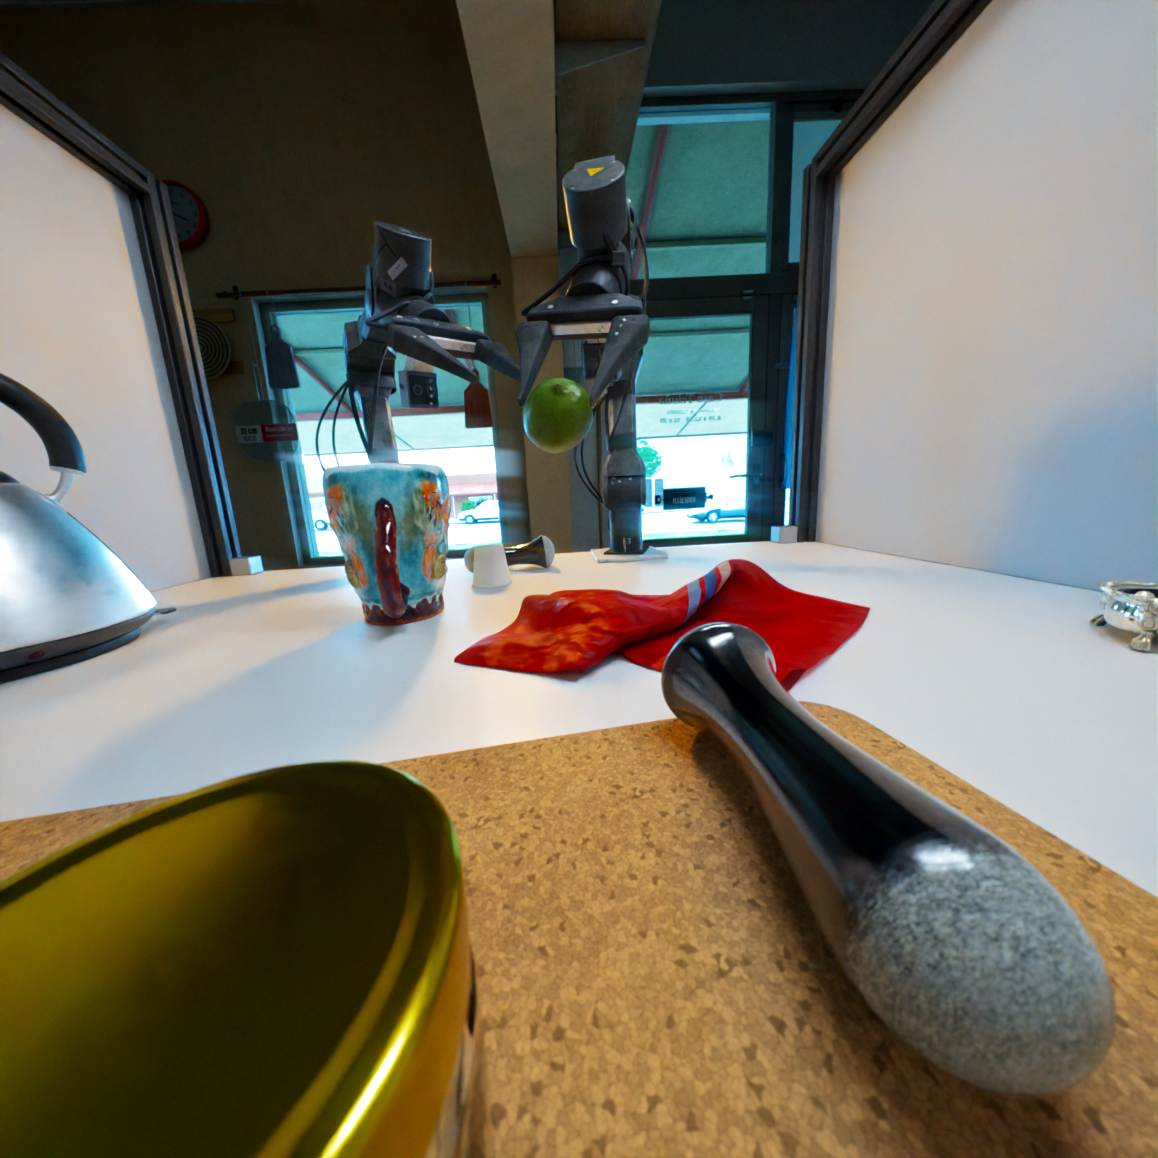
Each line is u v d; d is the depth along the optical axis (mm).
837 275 759
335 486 389
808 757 122
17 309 544
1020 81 459
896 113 617
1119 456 398
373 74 1864
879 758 183
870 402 700
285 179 1930
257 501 2193
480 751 204
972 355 529
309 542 2296
